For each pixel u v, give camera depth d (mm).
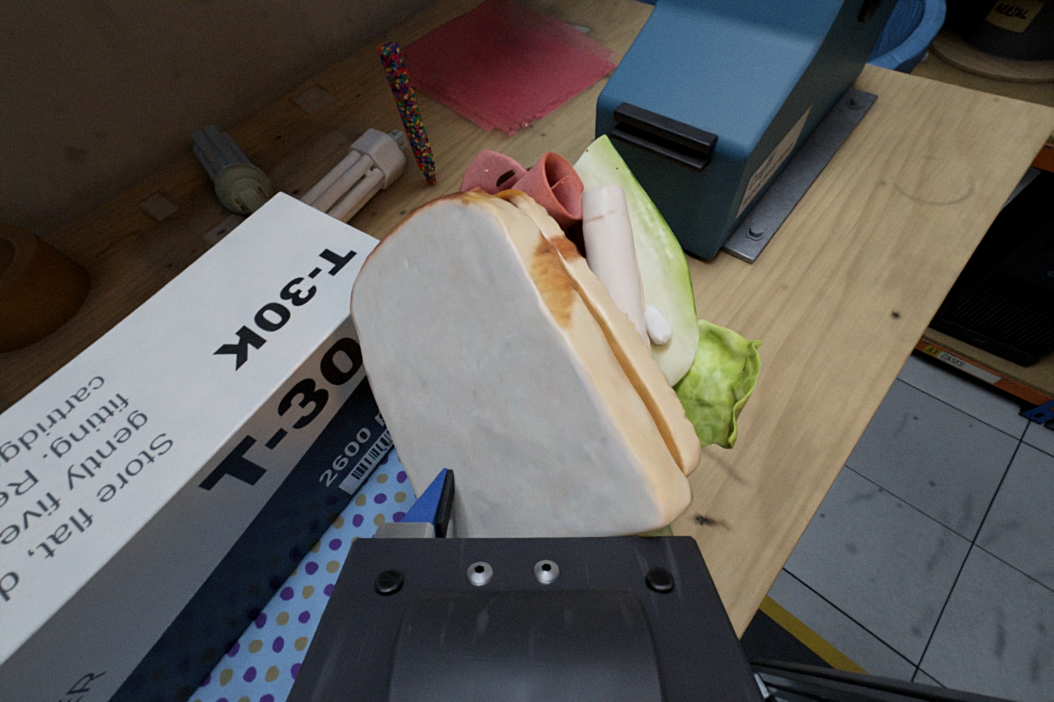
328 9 582
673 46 325
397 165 452
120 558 190
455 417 163
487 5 599
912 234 381
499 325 135
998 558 1022
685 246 386
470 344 147
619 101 332
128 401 222
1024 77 860
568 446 126
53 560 188
